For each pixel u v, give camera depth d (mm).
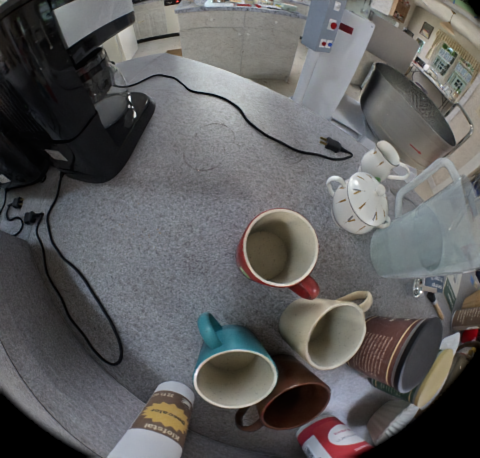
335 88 917
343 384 129
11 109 118
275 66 1796
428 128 511
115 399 98
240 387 119
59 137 172
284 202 291
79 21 112
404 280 208
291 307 198
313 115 397
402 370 51
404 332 92
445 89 1767
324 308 139
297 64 2329
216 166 322
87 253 241
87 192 293
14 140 193
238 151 338
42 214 256
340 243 256
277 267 236
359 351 134
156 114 387
